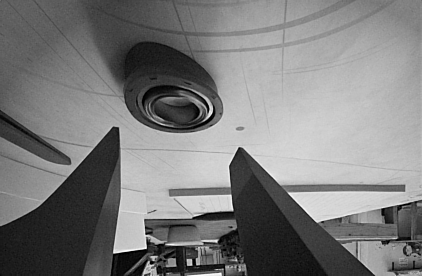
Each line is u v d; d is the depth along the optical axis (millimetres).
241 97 90
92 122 103
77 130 110
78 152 131
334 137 126
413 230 4004
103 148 59
